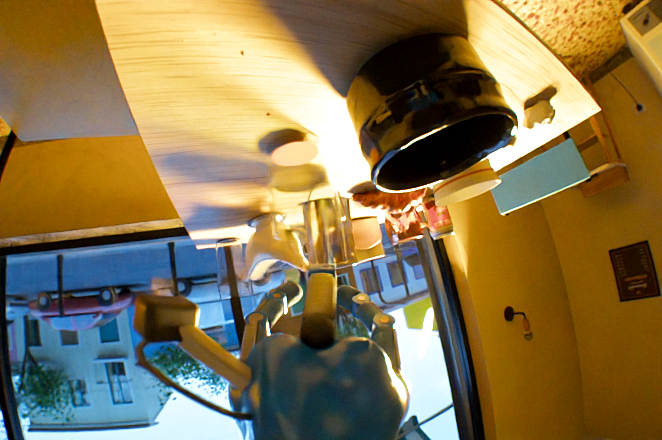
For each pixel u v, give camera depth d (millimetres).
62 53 266
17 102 289
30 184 706
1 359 499
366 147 173
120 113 449
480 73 126
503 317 1305
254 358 105
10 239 610
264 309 190
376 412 86
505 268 1447
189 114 179
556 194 1770
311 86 187
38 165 742
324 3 120
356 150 311
